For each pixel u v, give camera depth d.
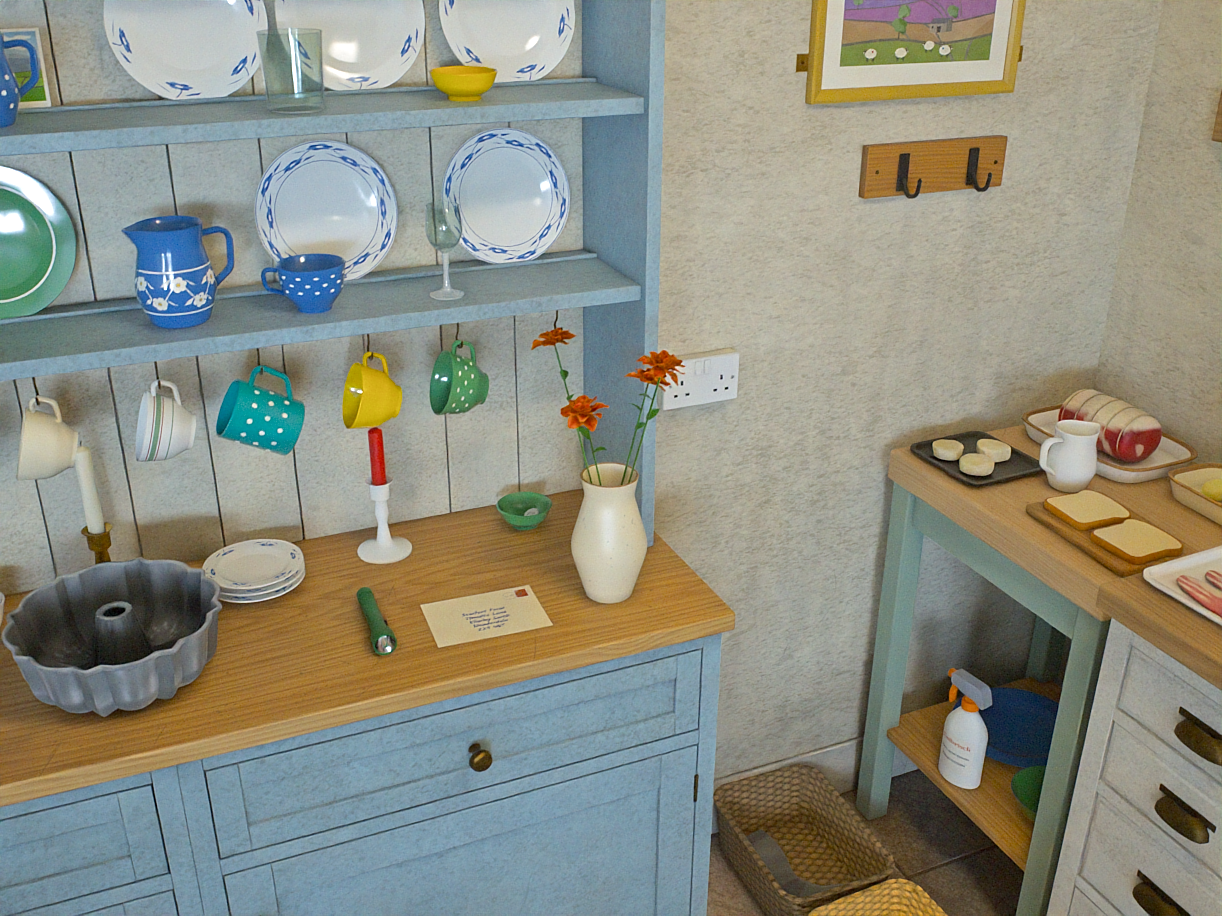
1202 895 1.674
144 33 1.497
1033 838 2.070
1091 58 2.163
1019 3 2.032
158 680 1.455
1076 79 2.167
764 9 1.868
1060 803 1.991
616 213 1.740
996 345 2.341
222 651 1.600
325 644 1.617
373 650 1.605
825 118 1.989
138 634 1.518
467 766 1.632
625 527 1.659
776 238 2.040
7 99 1.343
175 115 1.436
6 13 1.447
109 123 1.382
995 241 2.238
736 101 1.912
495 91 1.630
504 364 1.905
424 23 1.623
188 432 1.522
